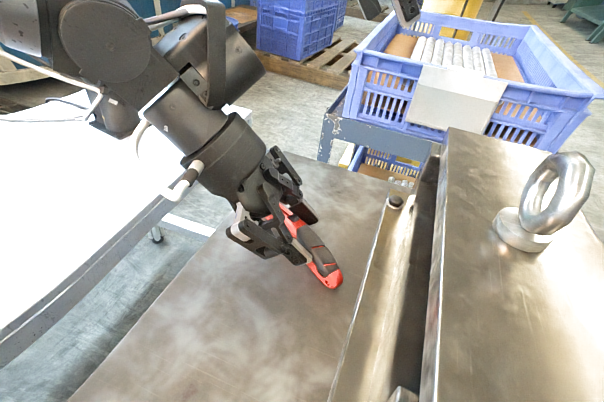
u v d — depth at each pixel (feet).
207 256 1.287
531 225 0.650
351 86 2.154
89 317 3.105
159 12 8.113
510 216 0.731
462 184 0.867
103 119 2.069
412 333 0.730
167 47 0.848
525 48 3.051
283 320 1.114
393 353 0.691
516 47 3.282
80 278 1.338
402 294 0.808
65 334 2.977
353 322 0.905
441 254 0.670
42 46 0.705
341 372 0.798
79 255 1.342
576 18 18.705
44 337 2.955
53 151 1.860
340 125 2.231
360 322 0.906
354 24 14.037
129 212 1.558
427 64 1.923
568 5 20.326
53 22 0.687
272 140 5.953
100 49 0.729
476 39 3.356
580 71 2.049
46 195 1.588
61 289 1.258
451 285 0.607
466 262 0.655
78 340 2.944
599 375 0.519
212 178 0.986
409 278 0.848
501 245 0.703
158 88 0.846
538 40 2.811
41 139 1.937
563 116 1.832
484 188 0.863
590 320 0.586
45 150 1.860
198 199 4.528
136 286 3.405
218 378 0.953
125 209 1.570
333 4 8.654
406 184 4.224
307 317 1.131
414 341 0.716
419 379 0.655
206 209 4.392
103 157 1.866
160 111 0.898
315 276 1.266
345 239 1.434
